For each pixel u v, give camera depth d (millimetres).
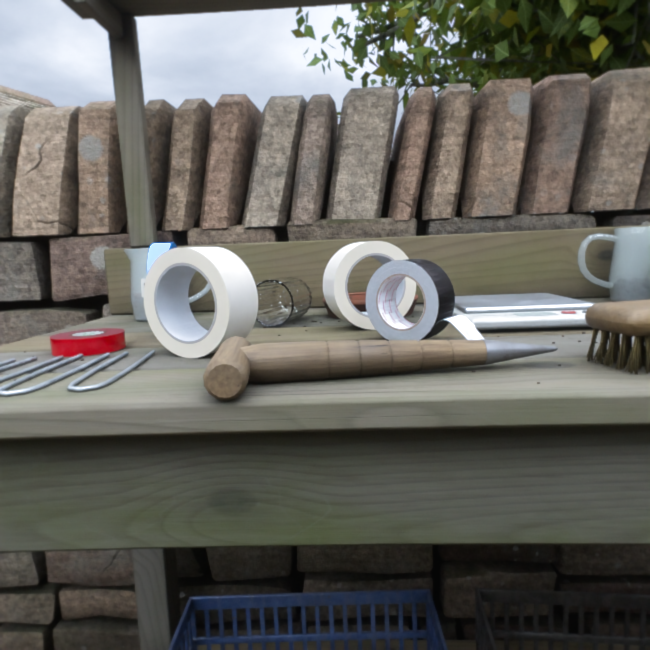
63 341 560
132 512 414
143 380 440
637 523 397
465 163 992
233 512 411
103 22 814
